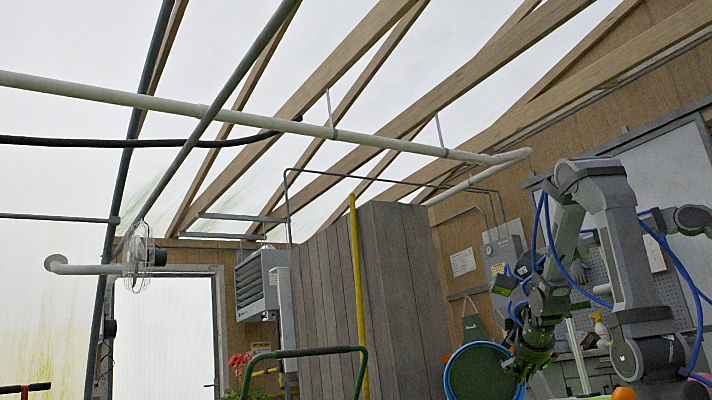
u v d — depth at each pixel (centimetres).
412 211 280.0
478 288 482.2
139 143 244.4
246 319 471.9
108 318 429.6
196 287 496.1
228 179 387.2
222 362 477.5
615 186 81.0
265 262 448.1
